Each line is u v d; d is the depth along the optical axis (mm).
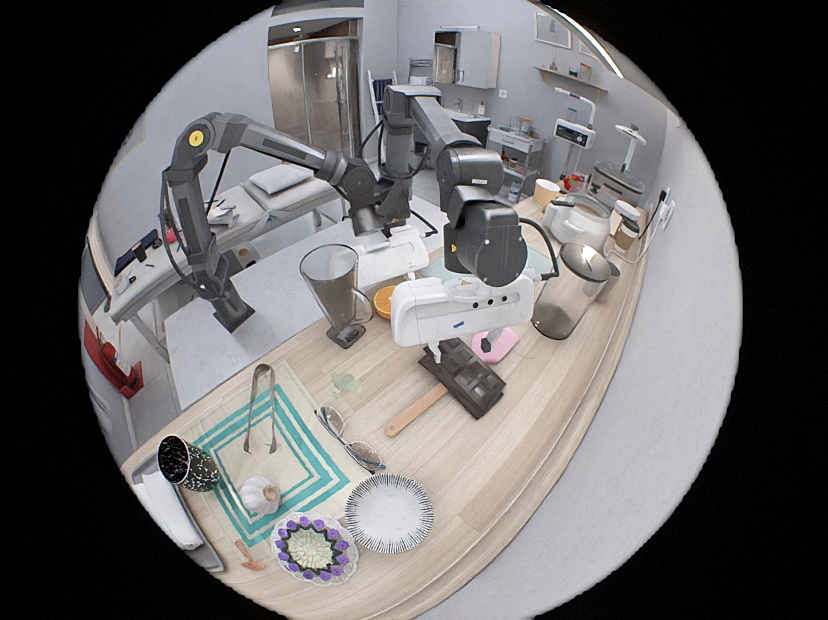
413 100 333
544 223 735
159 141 1352
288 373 428
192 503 251
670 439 115
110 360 911
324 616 163
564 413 389
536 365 451
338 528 274
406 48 2316
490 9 1325
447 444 363
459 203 252
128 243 1626
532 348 475
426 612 162
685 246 283
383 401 406
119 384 1018
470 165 247
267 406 386
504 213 228
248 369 427
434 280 347
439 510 299
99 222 1099
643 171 1493
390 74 2652
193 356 467
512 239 237
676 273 293
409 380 431
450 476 332
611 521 110
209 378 439
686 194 338
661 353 227
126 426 876
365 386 421
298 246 713
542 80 1665
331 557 243
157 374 1259
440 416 392
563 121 1537
